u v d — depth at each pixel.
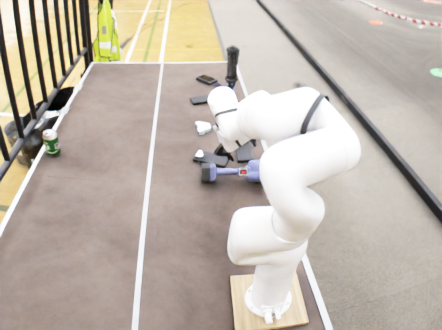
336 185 2.155
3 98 3.247
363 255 1.519
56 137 1.312
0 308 0.585
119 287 0.745
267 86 3.741
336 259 1.525
